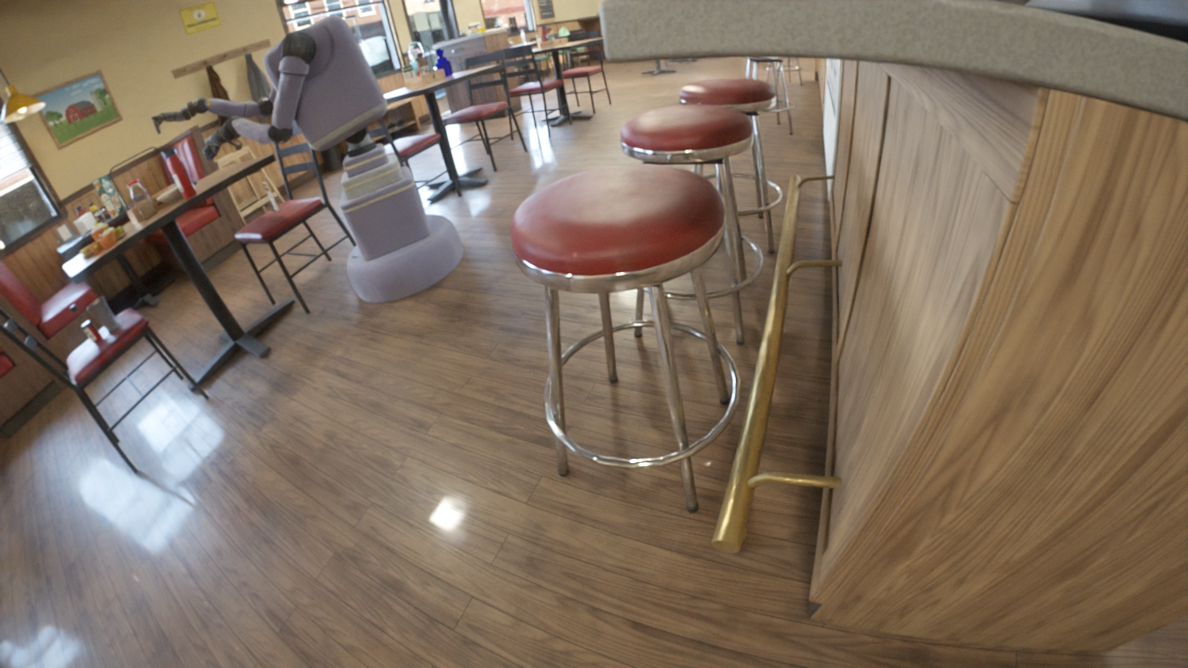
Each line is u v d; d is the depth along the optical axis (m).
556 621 0.757
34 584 0.695
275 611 0.758
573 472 1.038
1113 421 0.242
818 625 0.684
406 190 1.677
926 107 0.377
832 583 0.572
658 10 0.213
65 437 1.290
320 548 0.899
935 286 0.355
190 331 1.919
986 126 0.233
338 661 0.682
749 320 1.403
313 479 1.072
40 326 1.497
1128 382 0.220
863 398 0.625
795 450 1.003
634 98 4.712
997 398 0.281
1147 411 0.222
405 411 1.259
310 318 1.790
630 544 0.876
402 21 4.934
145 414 1.374
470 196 2.708
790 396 1.136
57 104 1.751
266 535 0.924
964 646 0.579
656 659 0.683
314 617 0.756
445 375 1.370
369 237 1.683
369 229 1.667
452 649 0.716
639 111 4.084
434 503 0.996
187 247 1.366
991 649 0.557
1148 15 0.164
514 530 0.926
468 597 0.805
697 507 0.913
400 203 1.687
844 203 1.242
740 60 7.097
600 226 0.598
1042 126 0.170
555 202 0.683
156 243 2.568
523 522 0.941
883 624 0.619
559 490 1.001
